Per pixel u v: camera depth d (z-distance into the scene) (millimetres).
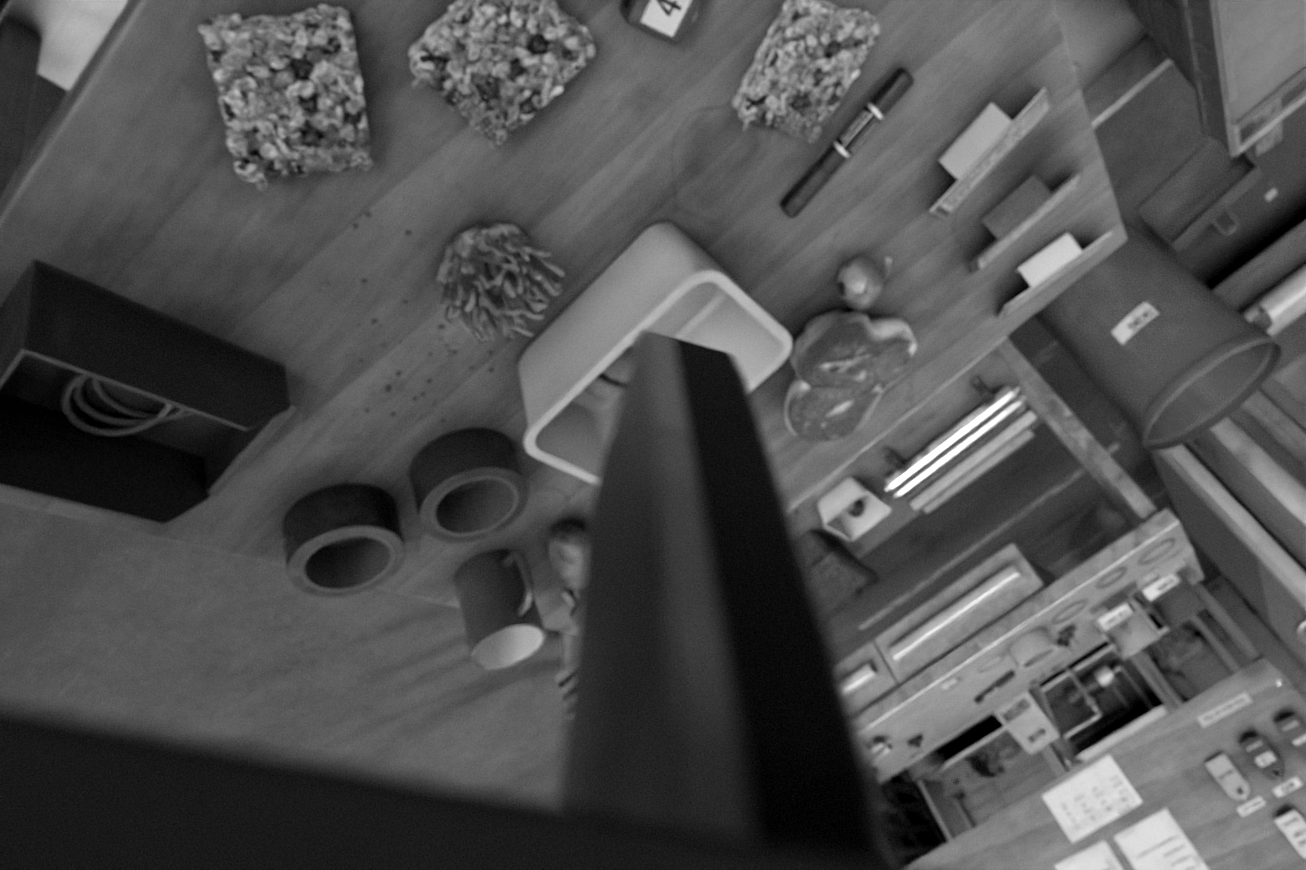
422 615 2444
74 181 491
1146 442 2227
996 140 707
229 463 639
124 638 2030
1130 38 987
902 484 2383
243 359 607
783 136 660
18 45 901
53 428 578
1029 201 794
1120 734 5307
